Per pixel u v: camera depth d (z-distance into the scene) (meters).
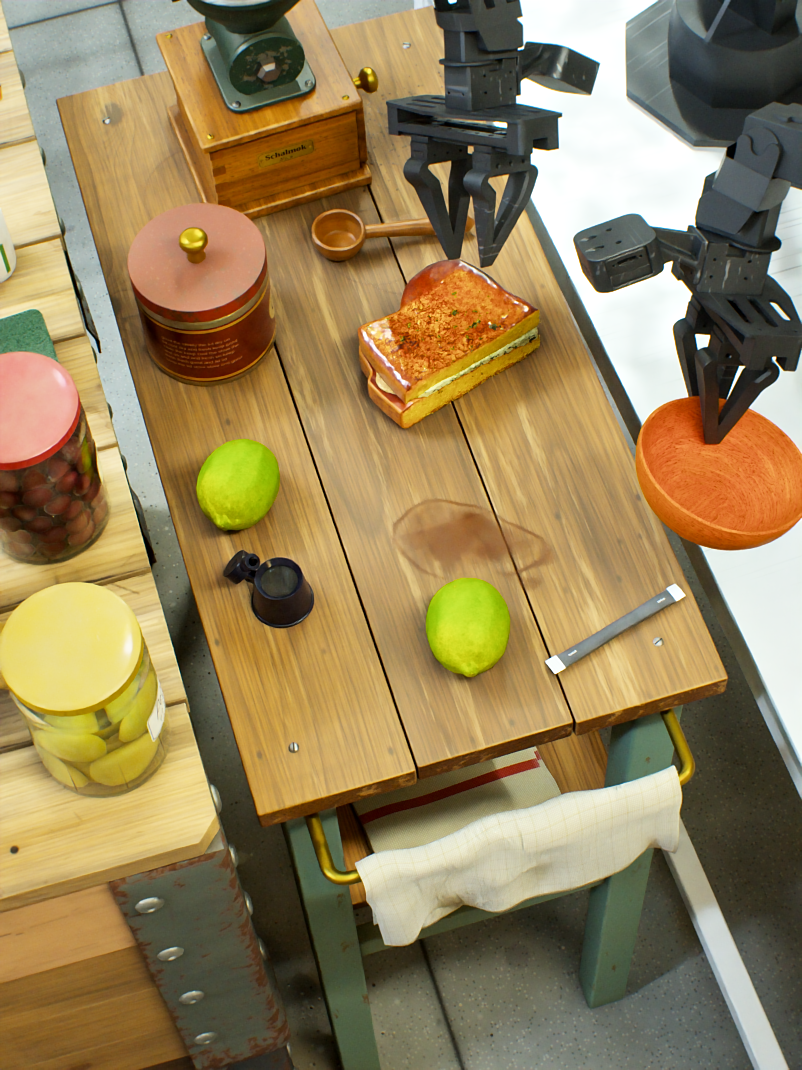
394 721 1.359
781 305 1.273
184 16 2.785
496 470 1.457
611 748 1.550
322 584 1.415
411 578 1.415
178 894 1.289
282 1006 1.603
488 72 1.400
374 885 1.353
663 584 1.404
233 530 1.441
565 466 1.457
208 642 1.396
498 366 1.495
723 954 1.929
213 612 1.407
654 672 1.370
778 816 2.142
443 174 1.602
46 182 1.508
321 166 1.574
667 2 1.836
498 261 1.555
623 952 1.905
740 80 1.733
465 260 1.557
